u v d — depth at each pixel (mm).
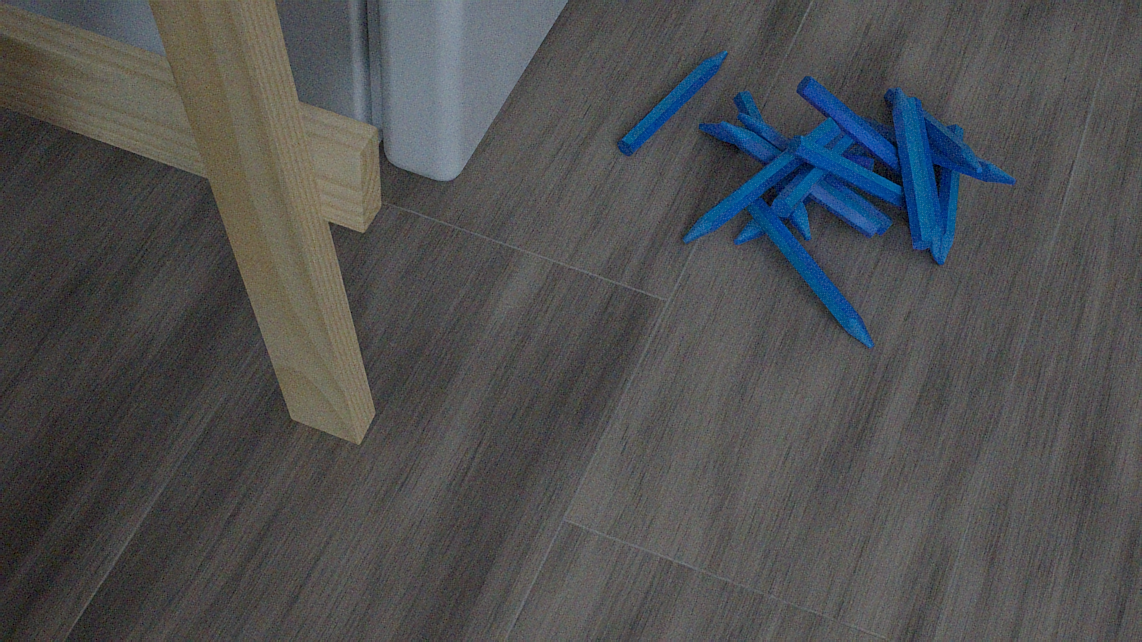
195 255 966
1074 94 1096
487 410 913
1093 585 869
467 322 948
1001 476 907
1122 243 1017
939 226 989
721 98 1071
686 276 979
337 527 862
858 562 869
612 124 1051
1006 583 866
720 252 992
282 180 678
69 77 724
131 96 717
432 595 841
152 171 1003
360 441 893
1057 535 886
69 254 960
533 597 845
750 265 987
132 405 899
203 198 993
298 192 693
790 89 1080
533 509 876
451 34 871
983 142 1063
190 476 875
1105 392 947
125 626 819
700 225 987
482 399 917
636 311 961
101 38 721
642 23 1110
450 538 862
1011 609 857
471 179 1015
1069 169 1053
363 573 846
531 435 904
